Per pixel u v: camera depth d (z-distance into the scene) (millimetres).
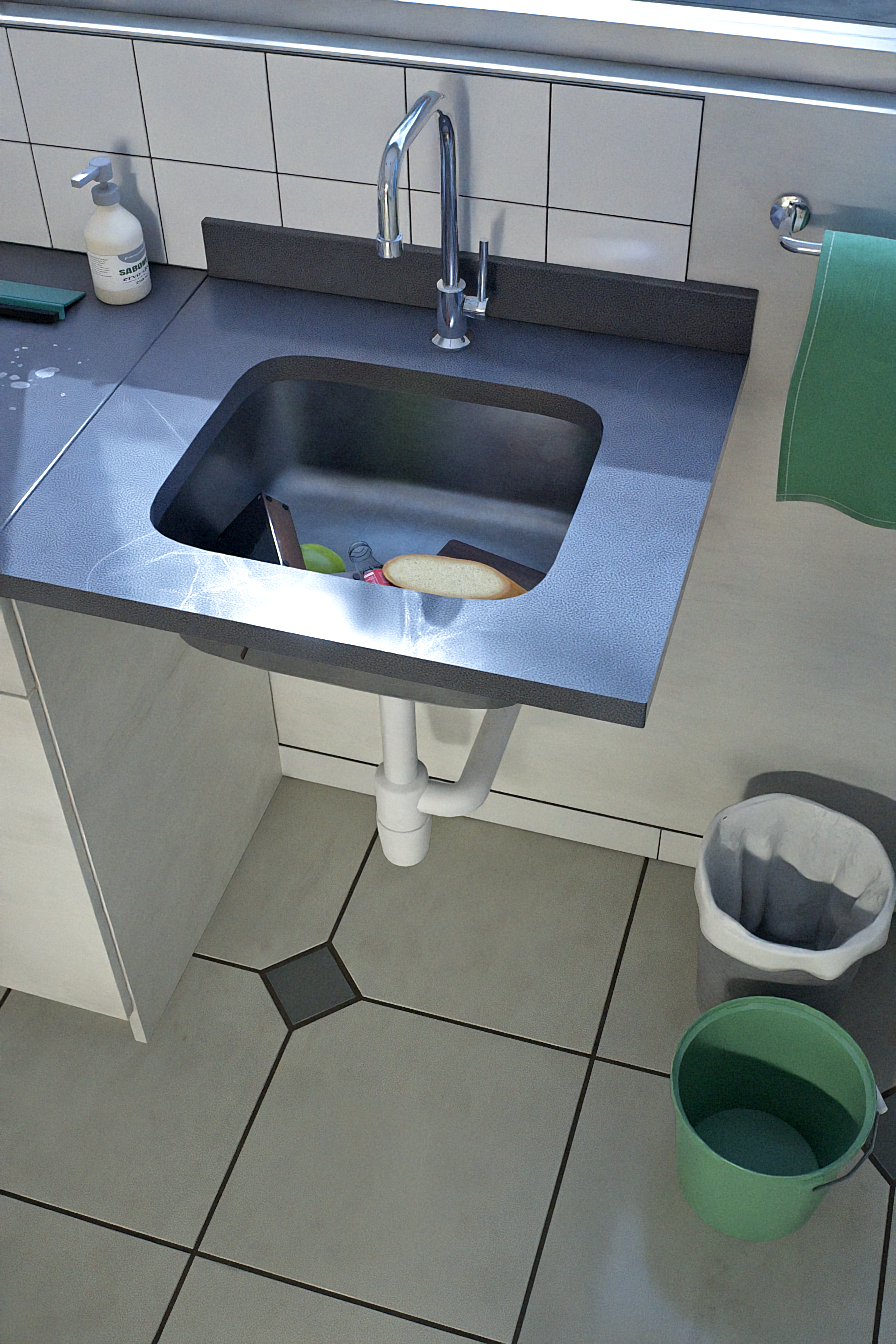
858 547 1727
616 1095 1942
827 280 1403
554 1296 1755
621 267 1563
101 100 1609
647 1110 1925
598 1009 2034
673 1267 1777
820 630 1829
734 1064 1857
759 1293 1752
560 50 1477
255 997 2058
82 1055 1998
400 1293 1762
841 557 1744
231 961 2101
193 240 1700
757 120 1421
